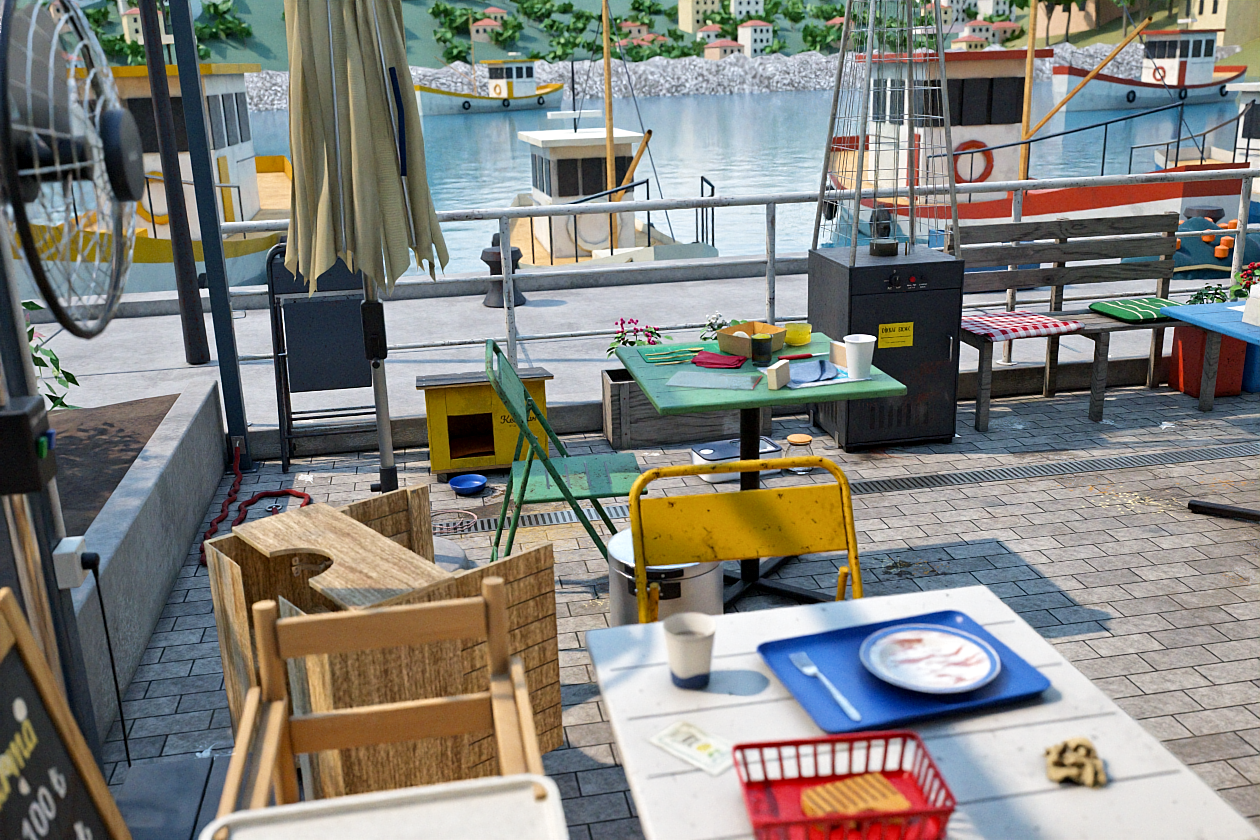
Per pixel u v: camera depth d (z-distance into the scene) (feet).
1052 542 12.904
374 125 10.682
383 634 5.549
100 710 9.546
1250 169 18.343
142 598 11.146
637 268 16.975
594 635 6.078
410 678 7.838
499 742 5.137
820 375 10.717
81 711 8.015
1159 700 9.732
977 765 4.869
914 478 14.956
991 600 6.322
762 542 7.489
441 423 15.133
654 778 4.852
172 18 14.282
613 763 9.104
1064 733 5.076
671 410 10.061
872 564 12.496
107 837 5.371
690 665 5.453
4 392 6.032
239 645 8.631
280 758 5.577
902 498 14.316
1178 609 11.285
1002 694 5.374
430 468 15.932
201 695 10.296
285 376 16.020
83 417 15.275
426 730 5.736
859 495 14.459
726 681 5.588
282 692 5.540
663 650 5.901
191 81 14.522
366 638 5.539
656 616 7.476
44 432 6.189
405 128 10.916
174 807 7.032
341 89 10.514
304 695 7.823
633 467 11.319
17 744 4.822
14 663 5.008
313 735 5.631
